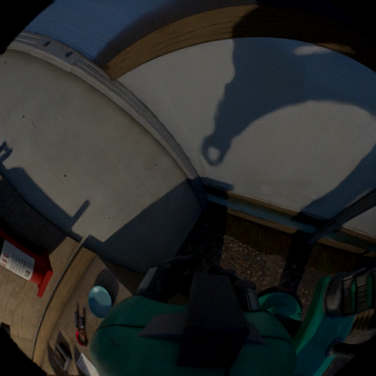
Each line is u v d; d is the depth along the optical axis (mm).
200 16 131
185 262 136
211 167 957
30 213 277
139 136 663
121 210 690
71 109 342
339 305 157
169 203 1040
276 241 1172
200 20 141
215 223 1478
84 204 502
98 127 468
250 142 552
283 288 878
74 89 314
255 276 1035
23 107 168
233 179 962
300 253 1014
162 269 100
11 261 131
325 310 203
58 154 357
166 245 1153
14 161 201
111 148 553
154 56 262
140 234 855
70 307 361
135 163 694
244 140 559
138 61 287
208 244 1352
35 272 211
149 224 908
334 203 561
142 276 861
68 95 306
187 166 1017
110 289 429
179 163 981
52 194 367
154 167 818
